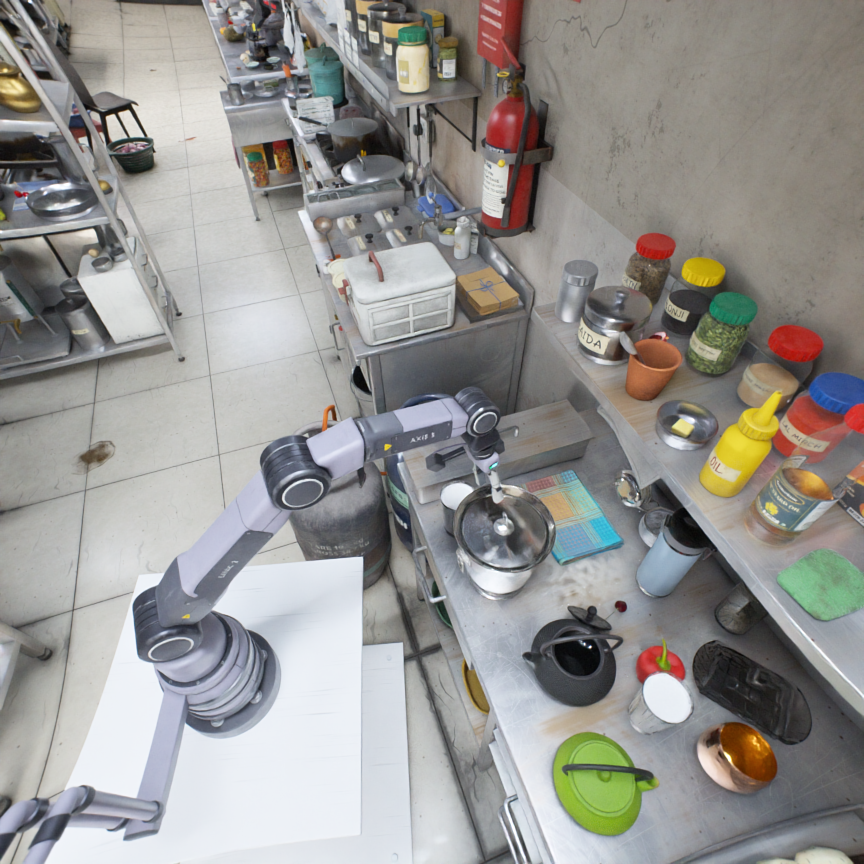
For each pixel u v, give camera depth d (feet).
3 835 1.971
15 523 7.535
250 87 11.976
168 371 9.601
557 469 4.527
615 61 3.625
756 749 2.975
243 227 13.088
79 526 7.464
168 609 2.513
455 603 3.771
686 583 3.818
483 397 2.567
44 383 9.502
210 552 2.427
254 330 10.327
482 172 6.115
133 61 22.986
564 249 4.882
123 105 15.699
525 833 3.792
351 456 2.312
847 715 3.262
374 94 5.815
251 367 9.603
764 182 2.825
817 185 2.593
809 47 2.559
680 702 2.935
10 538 7.374
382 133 9.546
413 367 5.869
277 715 3.463
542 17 4.275
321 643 3.763
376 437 2.327
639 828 2.911
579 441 4.366
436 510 4.288
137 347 9.300
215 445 8.385
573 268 3.304
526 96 4.225
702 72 3.025
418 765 5.421
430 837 5.031
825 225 2.597
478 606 3.752
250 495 2.357
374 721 5.666
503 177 4.727
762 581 2.275
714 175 3.104
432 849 4.975
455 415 2.473
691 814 2.951
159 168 15.705
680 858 2.847
